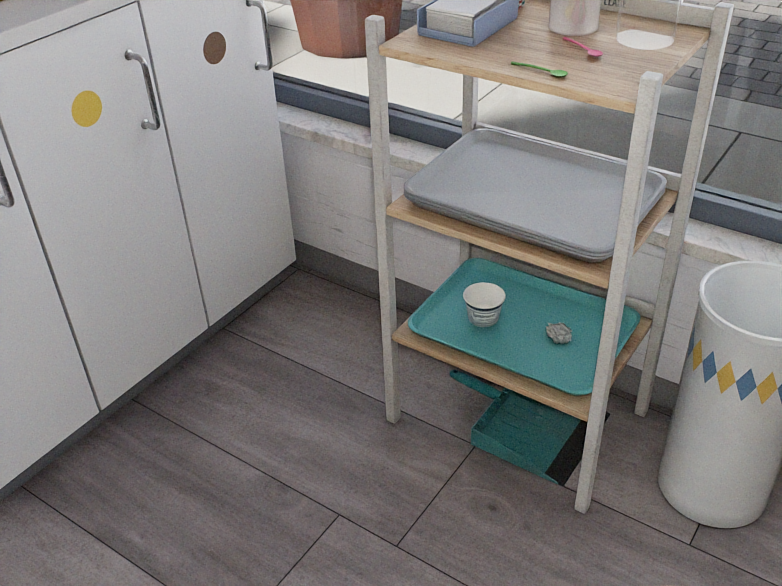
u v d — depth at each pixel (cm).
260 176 198.4
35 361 160.7
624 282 130.6
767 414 141.8
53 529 166.7
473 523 164.3
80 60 147.5
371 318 215.6
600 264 135.8
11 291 151.1
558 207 146.7
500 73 123.5
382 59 135.8
